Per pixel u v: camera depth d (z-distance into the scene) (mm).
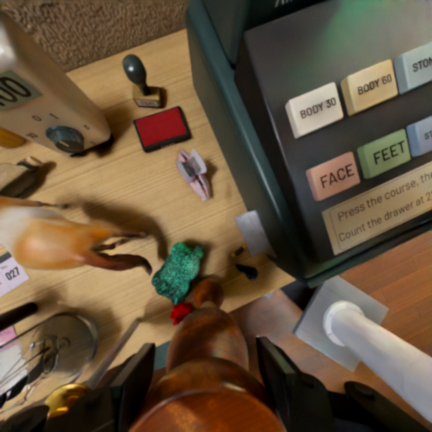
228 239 251
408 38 125
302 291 514
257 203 190
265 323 1037
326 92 117
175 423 63
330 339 388
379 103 126
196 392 63
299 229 148
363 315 391
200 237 248
